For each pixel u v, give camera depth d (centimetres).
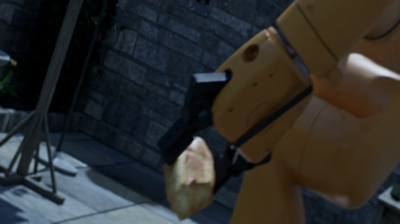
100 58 1002.3
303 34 125.9
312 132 145.5
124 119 993.1
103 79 1001.0
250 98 126.4
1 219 596.9
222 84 126.8
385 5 126.1
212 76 126.6
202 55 980.4
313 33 125.7
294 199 149.3
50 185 732.3
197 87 125.6
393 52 162.8
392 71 162.9
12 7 913.7
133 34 996.3
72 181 777.1
